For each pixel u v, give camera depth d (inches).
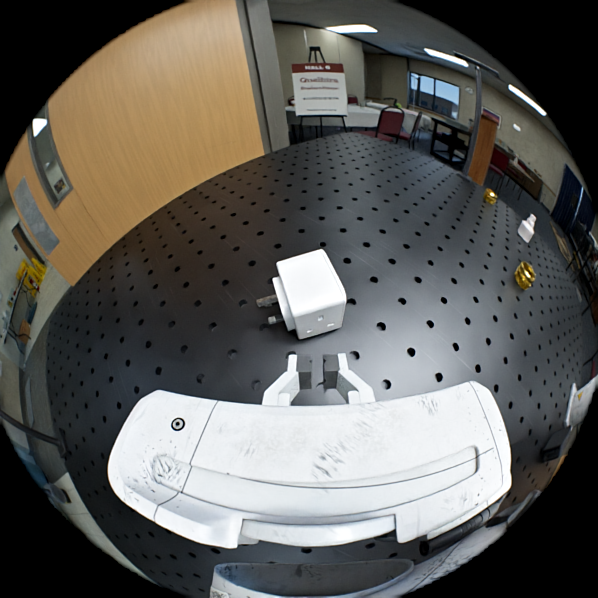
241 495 2.04
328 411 3.34
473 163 64.62
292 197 16.36
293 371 4.75
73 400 7.87
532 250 11.18
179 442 2.71
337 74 38.99
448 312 9.39
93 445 6.26
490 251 11.46
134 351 10.00
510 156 90.08
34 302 76.73
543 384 4.95
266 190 17.58
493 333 8.15
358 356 9.15
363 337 9.35
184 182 25.40
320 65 36.82
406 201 15.17
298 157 22.06
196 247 14.18
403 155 22.30
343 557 3.26
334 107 49.26
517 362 6.72
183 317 10.96
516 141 70.43
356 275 11.31
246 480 2.29
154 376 9.11
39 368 41.54
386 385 8.42
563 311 6.58
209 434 2.94
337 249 12.51
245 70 15.31
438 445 2.23
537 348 6.51
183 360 9.54
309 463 2.48
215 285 11.95
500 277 10.06
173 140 19.49
